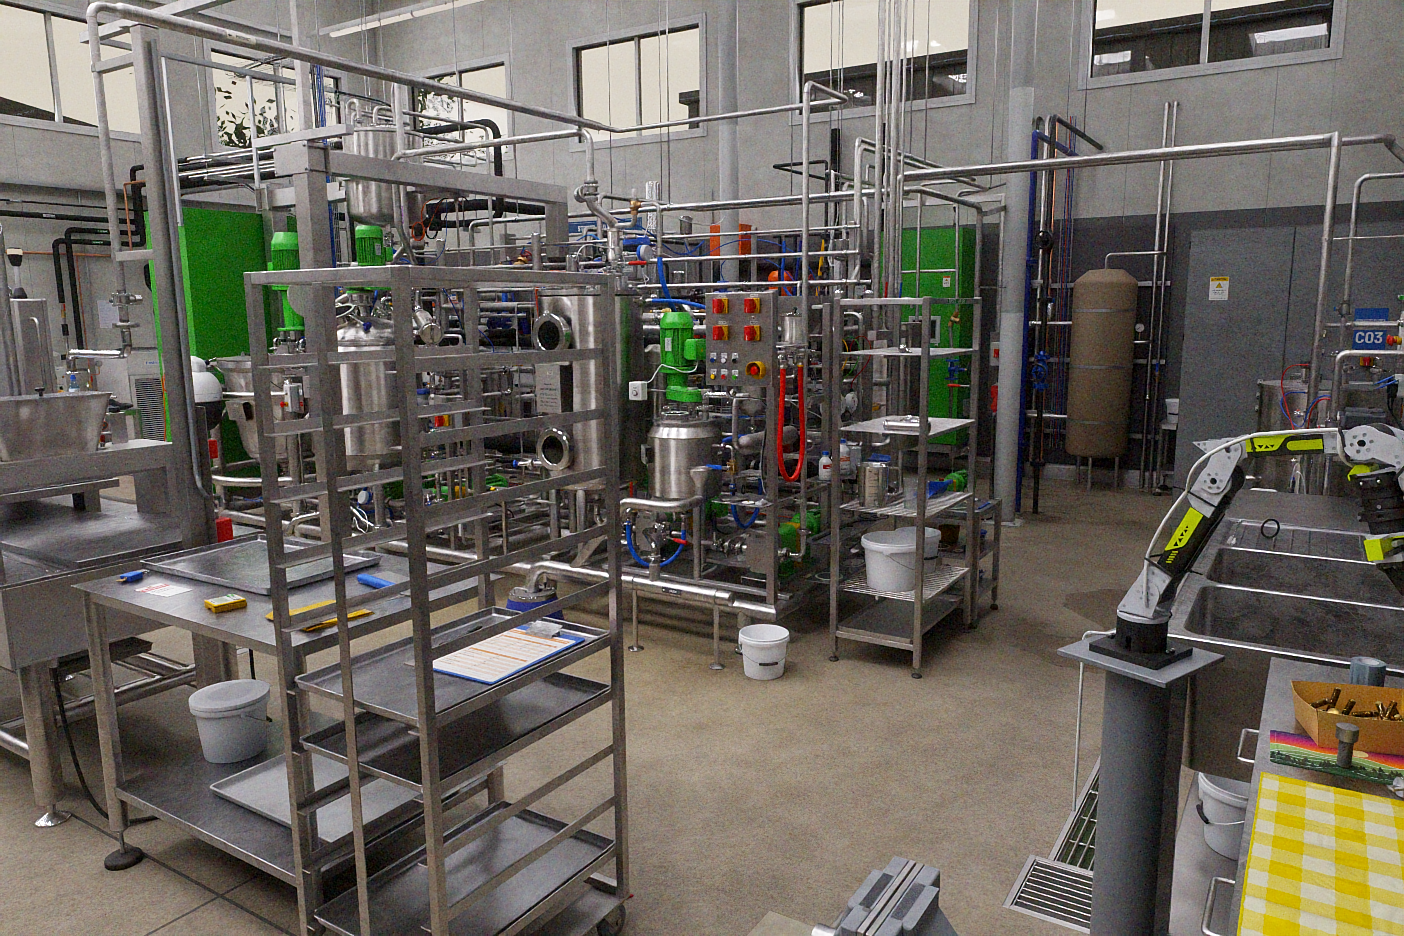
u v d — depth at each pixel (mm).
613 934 2496
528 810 2625
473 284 2430
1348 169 7622
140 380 10293
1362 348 5927
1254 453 1678
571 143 11664
